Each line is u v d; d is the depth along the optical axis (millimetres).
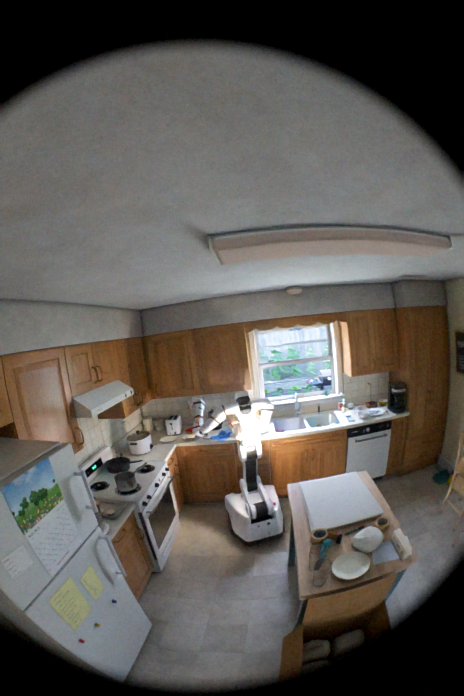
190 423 3699
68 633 612
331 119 285
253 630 1214
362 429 2708
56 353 1765
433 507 1782
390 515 1152
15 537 662
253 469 2612
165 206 701
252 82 216
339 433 2785
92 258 1042
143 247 1045
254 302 3026
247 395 2609
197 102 274
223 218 848
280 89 226
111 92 212
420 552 1303
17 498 746
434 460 2552
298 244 993
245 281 2235
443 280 2188
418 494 2146
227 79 212
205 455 3106
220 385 3256
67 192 492
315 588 846
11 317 1312
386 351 2809
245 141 404
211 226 916
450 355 2328
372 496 1380
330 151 407
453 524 1323
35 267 942
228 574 1952
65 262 999
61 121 244
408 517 1877
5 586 488
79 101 210
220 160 481
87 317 2154
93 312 2251
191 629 1304
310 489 1701
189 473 3171
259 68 177
